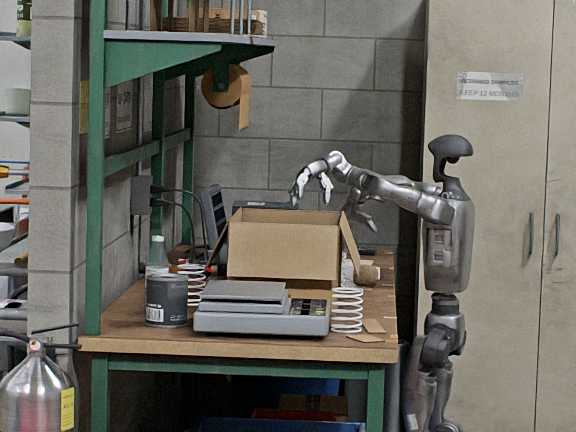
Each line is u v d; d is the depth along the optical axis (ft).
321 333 13.212
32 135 12.964
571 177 19.739
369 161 21.385
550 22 19.570
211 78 17.542
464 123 19.740
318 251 14.385
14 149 21.591
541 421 20.050
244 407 20.245
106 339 13.163
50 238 13.038
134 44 12.997
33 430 12.522
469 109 19.720
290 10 21.244
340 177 16.426
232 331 13.237
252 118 21.406
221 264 16.874
